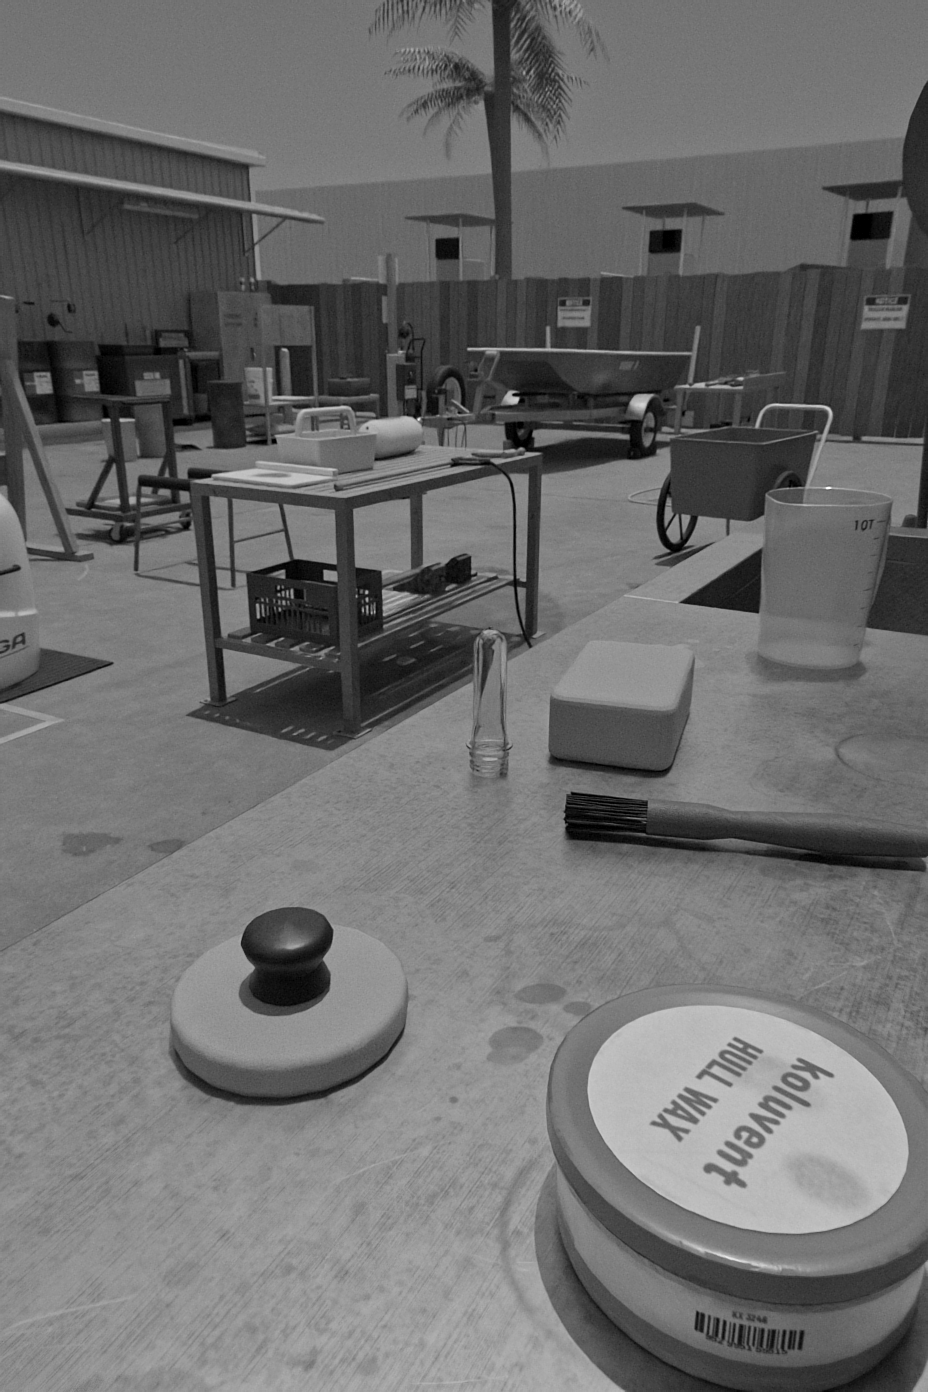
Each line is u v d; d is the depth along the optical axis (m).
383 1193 0.362
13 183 10.709
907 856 0.582
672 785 0.684
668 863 0.584
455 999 0.465
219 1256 0.338
